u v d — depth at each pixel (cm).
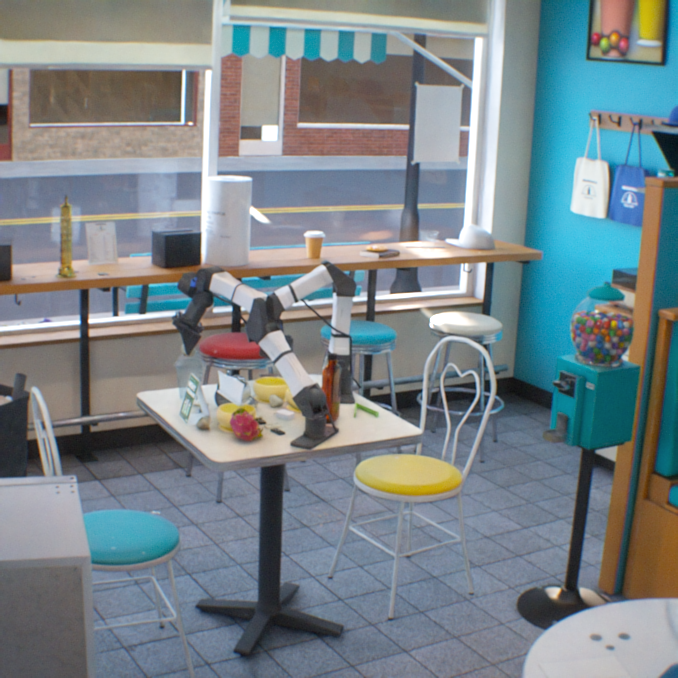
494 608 381.6
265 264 496.9
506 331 632.1
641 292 368.6
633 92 536.1
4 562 210.9
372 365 588.9
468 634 362.7
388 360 508.5
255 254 521.5
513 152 603.4
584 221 577.8
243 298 327.9
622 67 540.5
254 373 552.7
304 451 313.9
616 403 353.0
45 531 225.4
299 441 318.0
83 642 220.2
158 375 525.5
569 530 451.0
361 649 350.6
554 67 584.6
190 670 323.4
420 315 597.3
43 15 461.8
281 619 360.7
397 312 585.8
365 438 326.4
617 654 206.5
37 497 242.8
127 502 459.3
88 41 475.4
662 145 506.0
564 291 597.1
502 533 446.6
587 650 207.9
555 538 442.7
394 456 397.1
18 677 218.0
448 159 600.2
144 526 326.4
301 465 513.3
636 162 540.1
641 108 532.7
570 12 568.3
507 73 588.3
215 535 432.1
